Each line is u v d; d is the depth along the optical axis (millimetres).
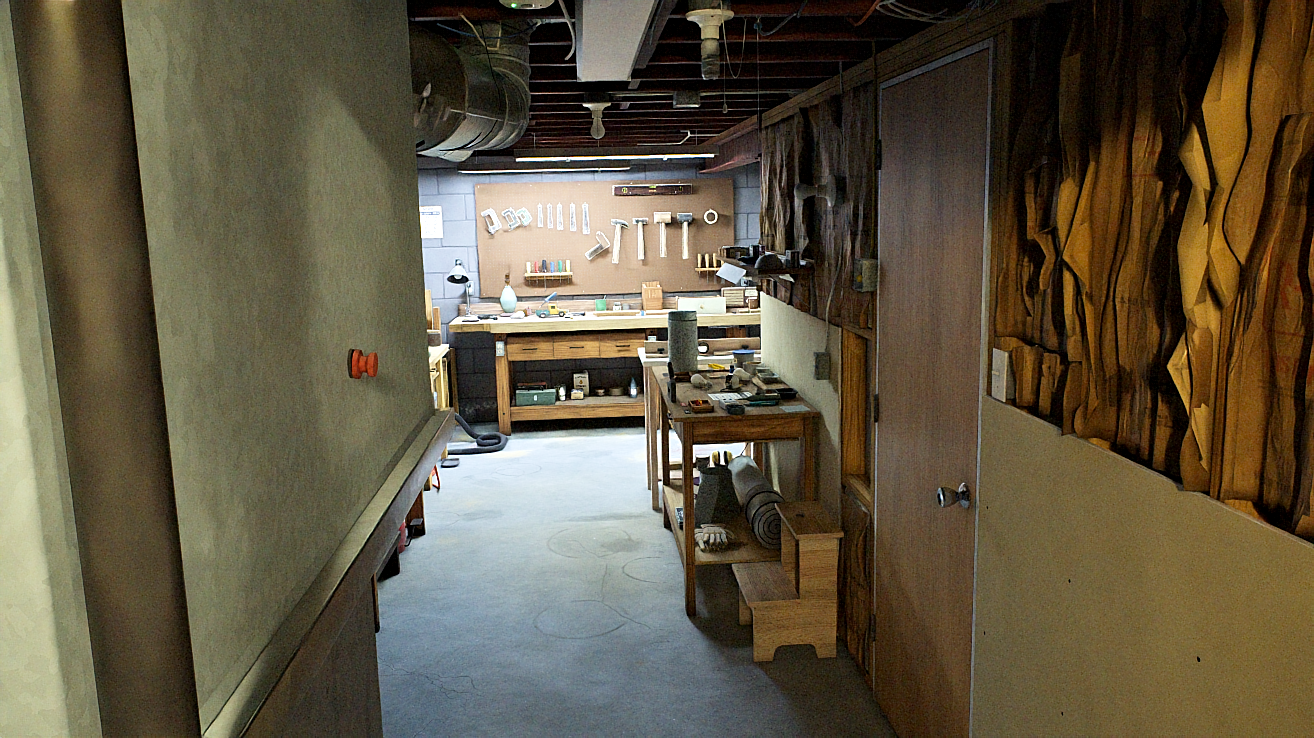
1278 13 1322
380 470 672
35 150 208
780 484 4889
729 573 4579
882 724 3225
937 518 2697
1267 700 1386
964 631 2530
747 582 3808
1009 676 2252
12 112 250
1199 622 1536
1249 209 1397
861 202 3284
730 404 4048
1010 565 2225
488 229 7705
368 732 916
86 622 277
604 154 5919
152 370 224
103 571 222
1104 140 1773
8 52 249
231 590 387
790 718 3277
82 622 275
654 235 7813
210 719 363
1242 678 1438
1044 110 2046
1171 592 1607
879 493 3231
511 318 7444
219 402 378
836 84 3610
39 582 258
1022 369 2176
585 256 7797
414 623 4111
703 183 7782
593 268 7818
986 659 2382
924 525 2805
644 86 3997
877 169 3085
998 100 2226
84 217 209
